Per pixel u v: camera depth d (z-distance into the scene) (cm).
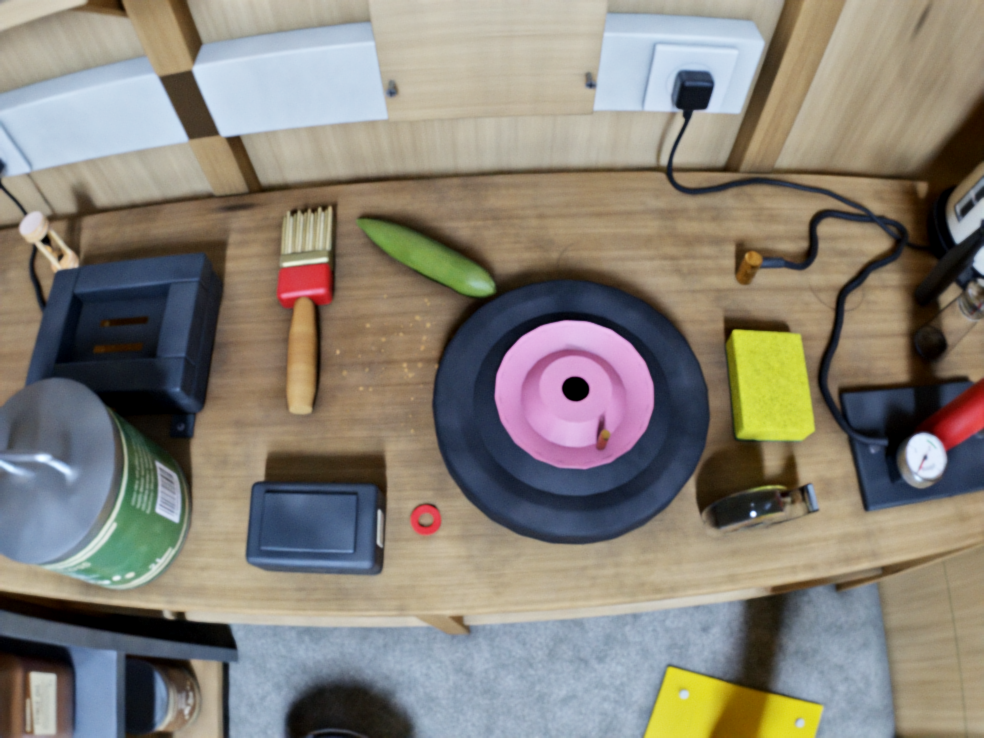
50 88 54.7
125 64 55.4
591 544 53.9
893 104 67.3
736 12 57.1
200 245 67.9
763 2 55.8
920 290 64.0
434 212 69.6
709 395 60.1
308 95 59.8
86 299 59.8
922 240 69.2
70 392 44.0
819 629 131.2
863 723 120.3
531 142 73.5
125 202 75.6
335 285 65.4
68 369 54.3
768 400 56.5
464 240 67.9
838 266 67.1
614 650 130.8
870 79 64.0
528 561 53.3
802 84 60.8
